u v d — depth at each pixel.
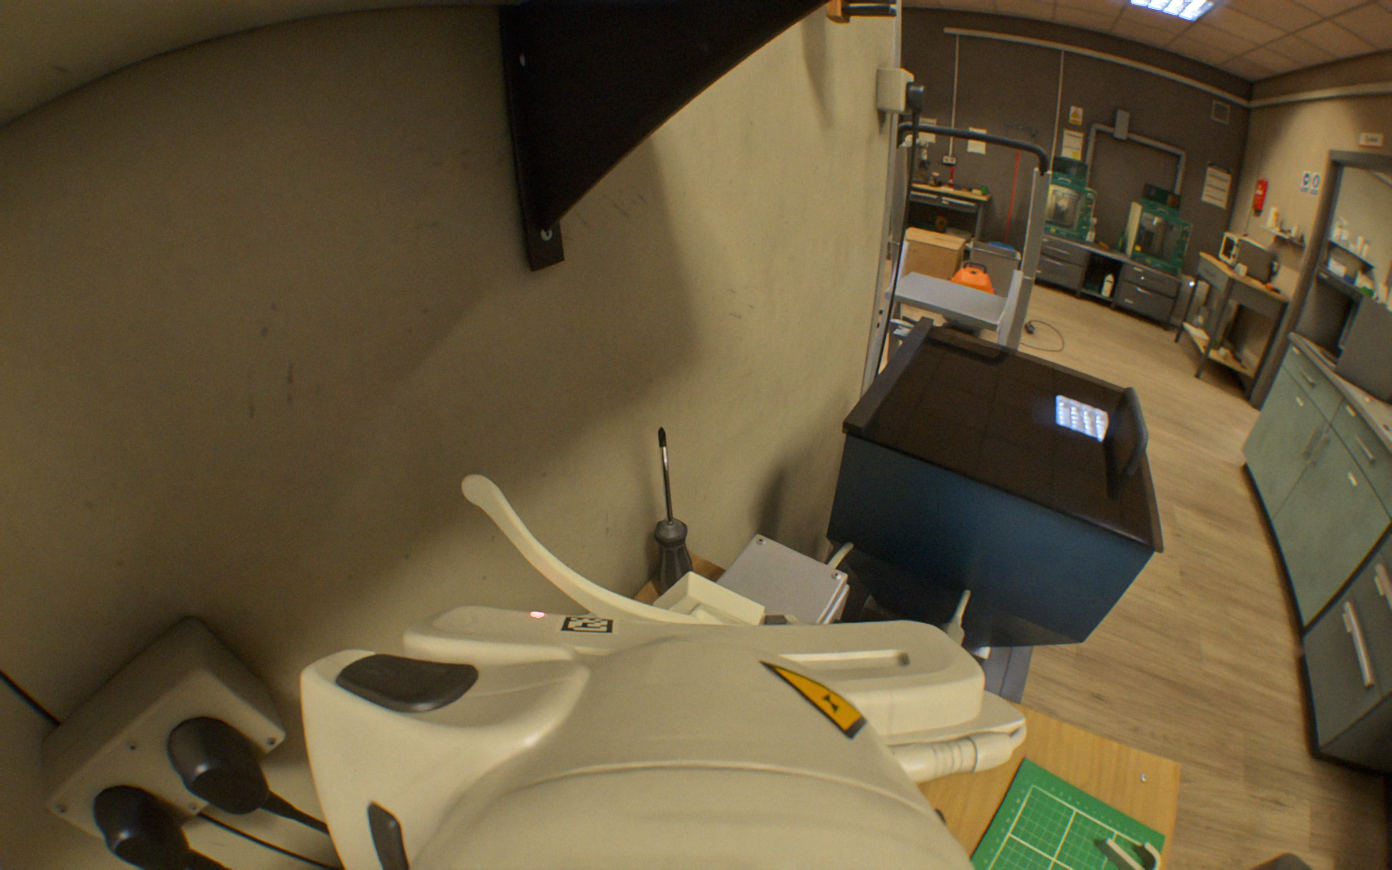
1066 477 0.597
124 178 0.081
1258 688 0.812
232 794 0.115
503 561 0.324
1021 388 0.591
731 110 0.358
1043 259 3.890
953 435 0.691
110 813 0.065
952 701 0.117
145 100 0.075
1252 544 1.299
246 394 0.155
